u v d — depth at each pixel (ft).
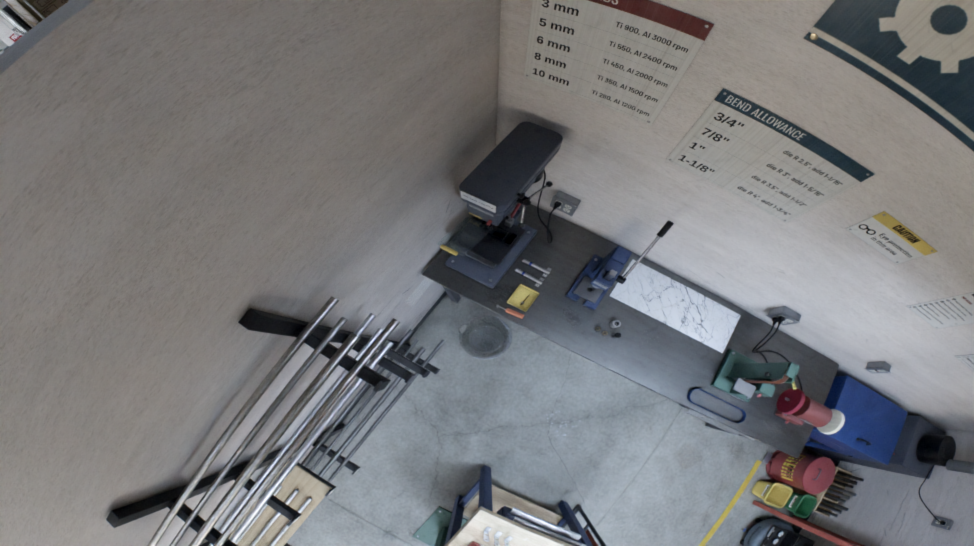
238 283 2.238
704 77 2.302
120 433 1.768
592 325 5.252
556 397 7.499
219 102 1.338
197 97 1.227
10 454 0.992
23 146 0.716
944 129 1.370
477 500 6.109
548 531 4.489
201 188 1.558
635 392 7.491
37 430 1.147
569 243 5.699
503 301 5.392
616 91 2.917
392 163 3.005
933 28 0.950
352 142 2.376
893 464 4.232
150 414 1.993
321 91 1.818
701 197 3.637
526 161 3.566
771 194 2.967
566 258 5.614
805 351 5.003
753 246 3.838
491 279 5.354
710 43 2.001
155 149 1.211
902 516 3.815
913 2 0.916
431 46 2.302
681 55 2.220
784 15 1.501
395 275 4.808
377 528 6.466
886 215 2.259
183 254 1.687
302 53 1.520
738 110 2.387
